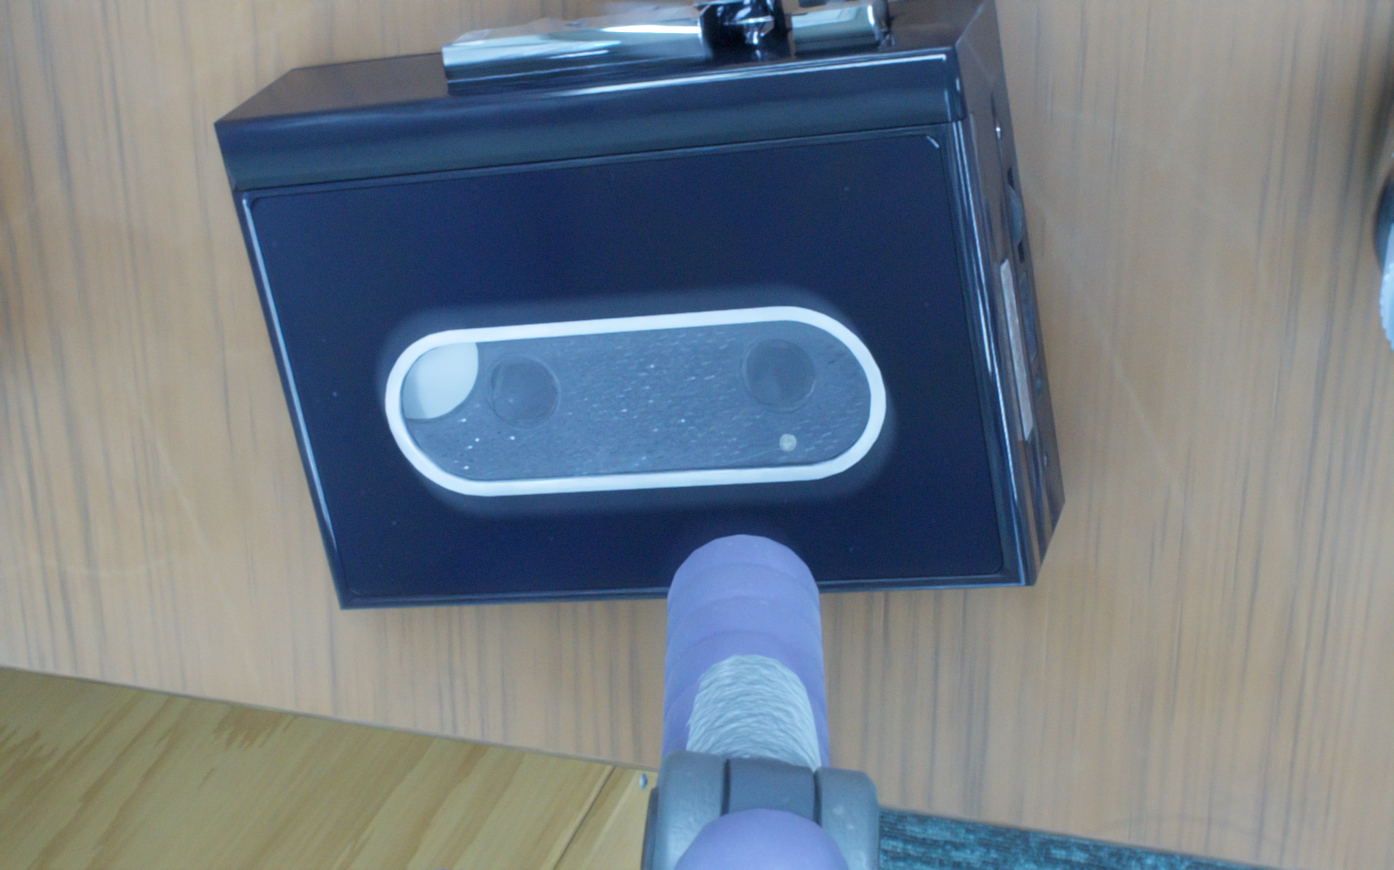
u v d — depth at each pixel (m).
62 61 0.430
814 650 0.224
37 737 1.057
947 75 0.355
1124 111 0.382
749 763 0.192
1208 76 0.376
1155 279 0.392
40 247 0.447
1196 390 0.397
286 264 0.397
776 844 0.181
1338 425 0.393
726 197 0.372
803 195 0.368
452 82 0.381
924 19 0.369
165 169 0.433
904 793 0.442
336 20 0.413
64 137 0.436
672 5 0.395
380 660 0.462
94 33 0.426
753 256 0.374
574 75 0.375
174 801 1.015
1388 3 0.365
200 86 0.425
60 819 1.003
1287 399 0.393
